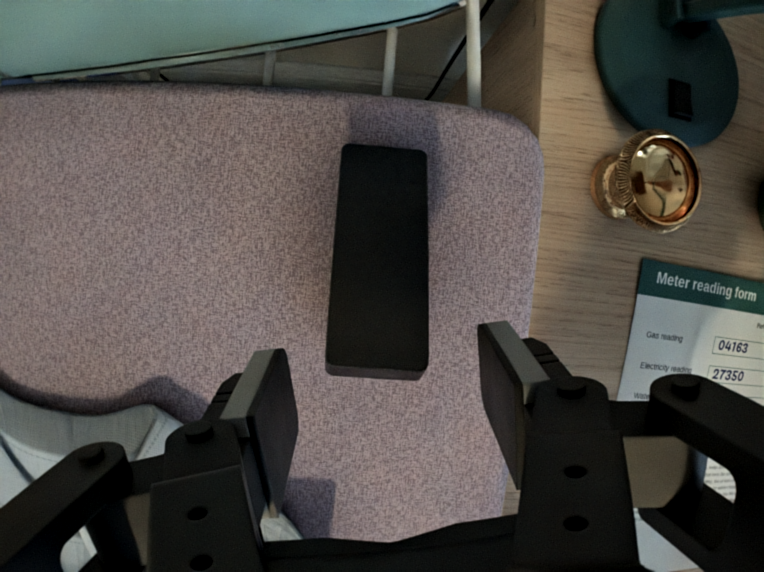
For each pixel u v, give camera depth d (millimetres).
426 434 298
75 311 280
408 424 297
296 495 297
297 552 61
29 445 278
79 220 276
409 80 1011
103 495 77
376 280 233
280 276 285
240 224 282
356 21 276
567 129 427
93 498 75
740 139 438
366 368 217
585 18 420
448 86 1020
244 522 57
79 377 283
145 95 272
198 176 278
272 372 115
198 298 284
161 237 280
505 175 288
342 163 257
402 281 234
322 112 279
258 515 93
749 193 443
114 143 273
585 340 444
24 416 276
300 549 62
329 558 59
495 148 286
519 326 296
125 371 285
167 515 59
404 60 926
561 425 78
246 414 96
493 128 285
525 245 292
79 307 280
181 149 276
